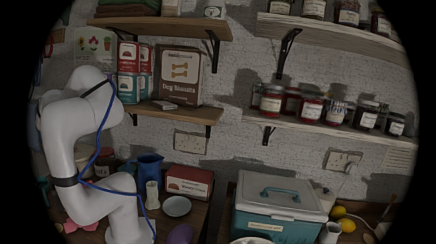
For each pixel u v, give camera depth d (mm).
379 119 551
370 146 689
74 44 741
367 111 485
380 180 722
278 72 659
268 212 500
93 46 731
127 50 542
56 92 374
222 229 616
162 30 571
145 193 718
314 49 624
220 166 818
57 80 827
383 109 538
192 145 796
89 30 712
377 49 469
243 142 768
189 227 568
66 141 270
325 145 718
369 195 751
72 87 343
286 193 582
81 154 758
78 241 454
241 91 708
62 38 737
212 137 783
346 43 499
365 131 516
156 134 821
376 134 496
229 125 756
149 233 479
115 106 363
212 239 962
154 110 563
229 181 834
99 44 724
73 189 281
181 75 636
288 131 725
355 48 531
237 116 739
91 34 716
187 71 628
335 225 573
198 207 709
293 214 492
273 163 775
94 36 717
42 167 1056
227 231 609
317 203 541
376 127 567
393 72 593
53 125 253
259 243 489
